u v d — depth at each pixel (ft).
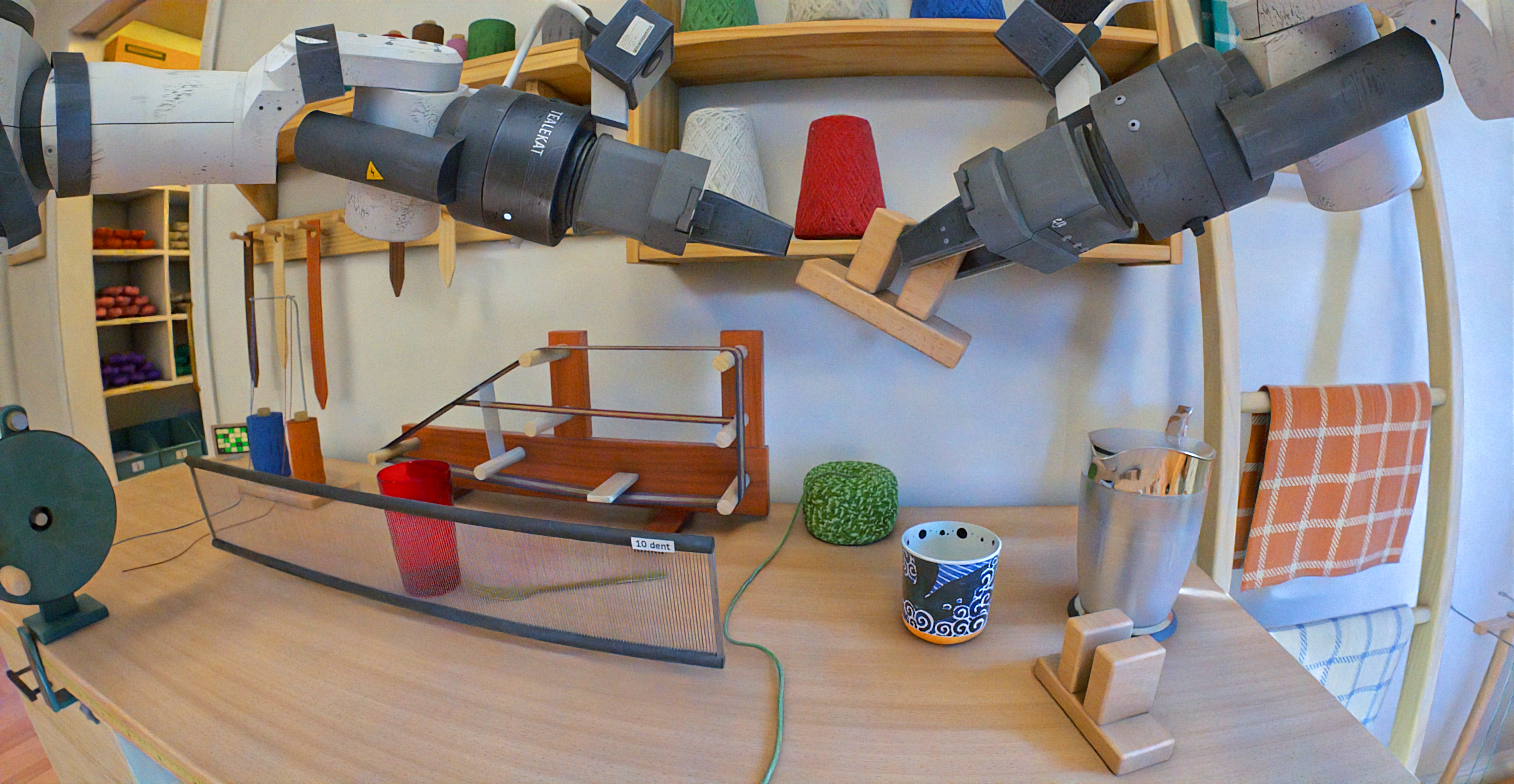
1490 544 2.066
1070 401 2.435
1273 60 0.658
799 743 1.127
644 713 1.217
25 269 3.867
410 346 2.914
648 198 1.038
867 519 2.118
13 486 0.912
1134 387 2.382
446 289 2.840
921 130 2.413
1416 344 2.094
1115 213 0.920
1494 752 2.109
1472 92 0.424
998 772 0.992
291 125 2.328
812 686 1.330
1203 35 2.148
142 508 1.949
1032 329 2.431
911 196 2.451
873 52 2.135
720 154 2.151
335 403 3.056
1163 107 0.781
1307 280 2.186
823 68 2.328
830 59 2.222
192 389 6.845
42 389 3.972
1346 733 0.840
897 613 1.661
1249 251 2.227
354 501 1.389
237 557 1.697
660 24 1.018
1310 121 0.591
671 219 0.996
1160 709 1.089
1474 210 1.944
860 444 2.597
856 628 1.590
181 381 5.803
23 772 2.076
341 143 0.857
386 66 0.889
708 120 2.161
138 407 5.893
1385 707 2.263
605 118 1.099
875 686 1.319
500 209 1.028
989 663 1.374
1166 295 2.318
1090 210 0.912
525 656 1.405
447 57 0.978
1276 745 0.879
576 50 2.069
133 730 0.814
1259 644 1.238
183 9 5.419
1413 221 2.035
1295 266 2.191
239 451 2.890
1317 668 1.694
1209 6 2.076
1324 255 2.157
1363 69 0.526
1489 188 1.907
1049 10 1.946
